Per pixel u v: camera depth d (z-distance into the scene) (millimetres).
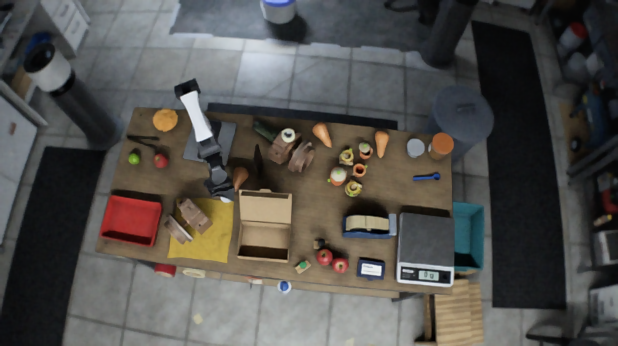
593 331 2343
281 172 1741
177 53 3058
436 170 1758
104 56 3059
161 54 3056
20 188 2639
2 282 2389
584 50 2951
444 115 2242
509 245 2555
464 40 3166
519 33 3230
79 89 2215
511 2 3240
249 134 1802
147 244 1615
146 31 3148
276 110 2873
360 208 1691
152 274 2457
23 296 2361
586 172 2488
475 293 2234
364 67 3027
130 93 2925
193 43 3094
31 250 2476
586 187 2494
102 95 2920
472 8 2435
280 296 2432
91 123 2486
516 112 2925
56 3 2587
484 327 2371
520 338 2342
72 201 2609
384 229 1565
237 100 2903
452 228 1613
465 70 3051
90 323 2330
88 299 2383
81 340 2288
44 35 2714
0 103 2251
